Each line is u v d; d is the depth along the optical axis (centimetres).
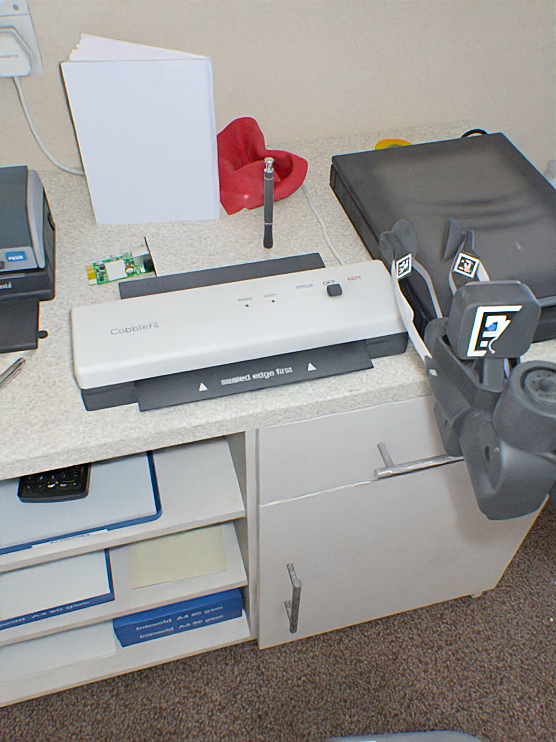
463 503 98.0
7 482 88.8
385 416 76.2
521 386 42.5
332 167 93.1
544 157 119.8
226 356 67.1
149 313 69.3
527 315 45.2
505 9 97.9
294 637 120.1
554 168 119.0
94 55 75.7
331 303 70.7
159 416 68.4
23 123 91.8
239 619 121.9
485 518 103.9
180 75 75.7
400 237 61.8
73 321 68.4
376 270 74.8
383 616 124.1
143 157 82.6
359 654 127.9
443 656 128.1
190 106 78.5
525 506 45.2
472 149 94.3
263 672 125.4
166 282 77.6
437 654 128.3
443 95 105.4
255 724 119.6
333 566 102.4
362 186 87.7
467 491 95.5
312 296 71.5
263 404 69.7
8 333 73.9
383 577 110.6
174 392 66.6
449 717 121.2
